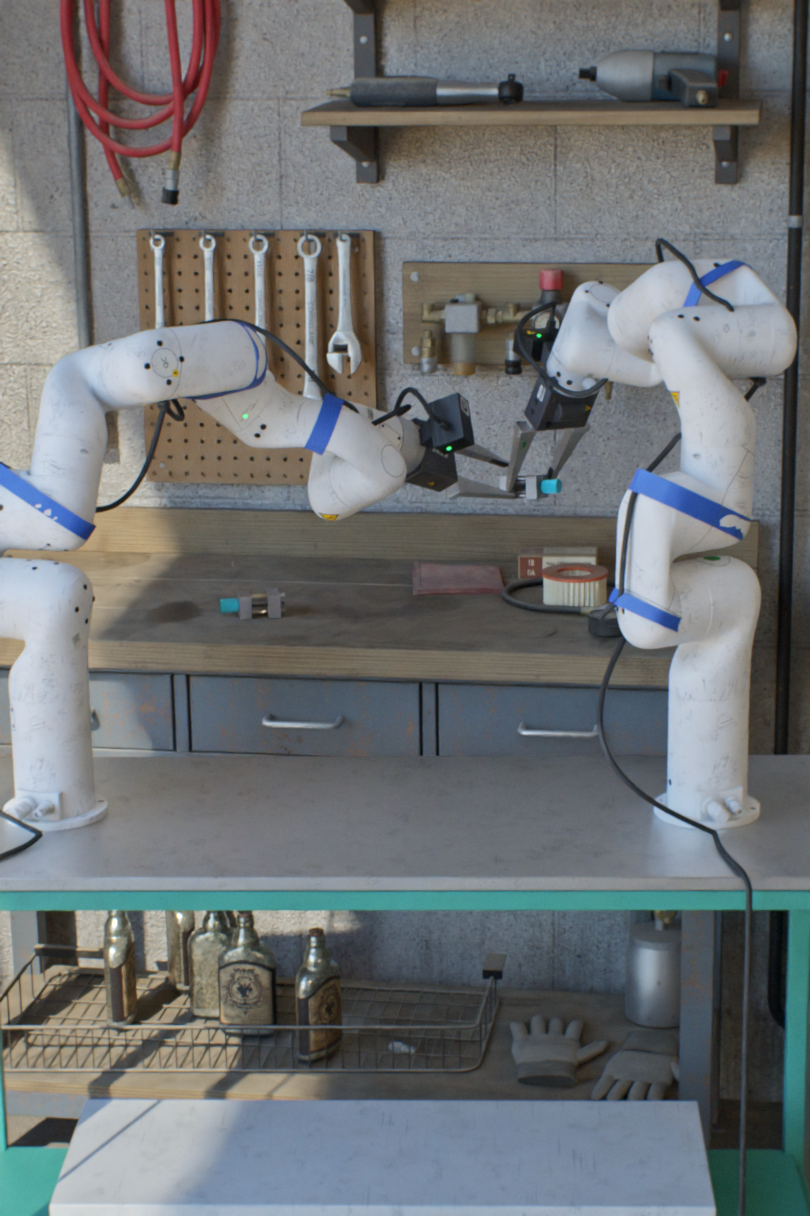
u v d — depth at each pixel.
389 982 3.962
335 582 3.676
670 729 2.990
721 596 2.906
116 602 3.586
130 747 3.479
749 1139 3.864
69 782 3.004
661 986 3.757
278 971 4.060
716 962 3.825
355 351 3.701
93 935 4.095
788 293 3.606
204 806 3.073
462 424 3.268
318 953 3.641
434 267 3.695
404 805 3.066
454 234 3.699
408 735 3.410
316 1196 3.053
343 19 3.639
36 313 3.829
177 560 3.817
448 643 3.357
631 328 3.047
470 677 3.328
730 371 2.901
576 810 3.040
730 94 3.562
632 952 3.778
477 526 3.769
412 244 3.711
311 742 3.435
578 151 3.637
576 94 3.618
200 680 3.436
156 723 3.463
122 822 3.022
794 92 3.530
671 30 3.571
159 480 3.844
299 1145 3.181
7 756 3.511
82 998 3.920
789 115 3.577
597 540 3.746
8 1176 3.324
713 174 3.616
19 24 3.714
